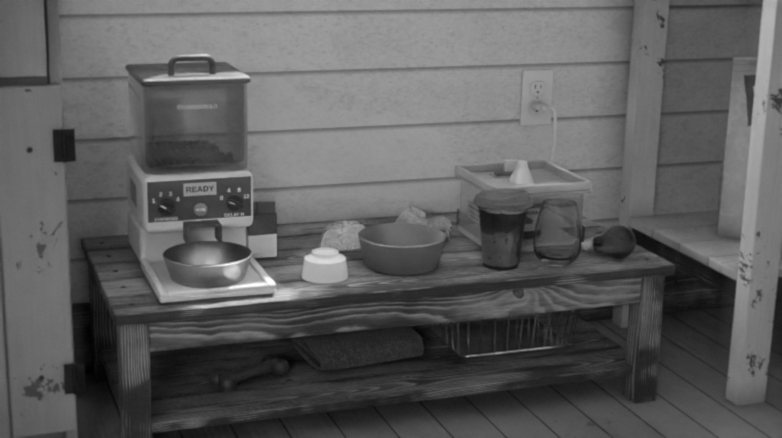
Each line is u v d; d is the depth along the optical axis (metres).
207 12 2.407
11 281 1.967
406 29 2.546
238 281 2.138
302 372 2.341
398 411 2.349
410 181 2.631
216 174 2.195
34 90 1.908
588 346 2.501
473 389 2.299
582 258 2.366
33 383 2.019
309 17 2.475
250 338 2.121
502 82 2.644
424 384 2.297
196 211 2.185
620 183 2.797
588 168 2.762
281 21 2.458
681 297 2.909
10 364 1.999
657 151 2.724
